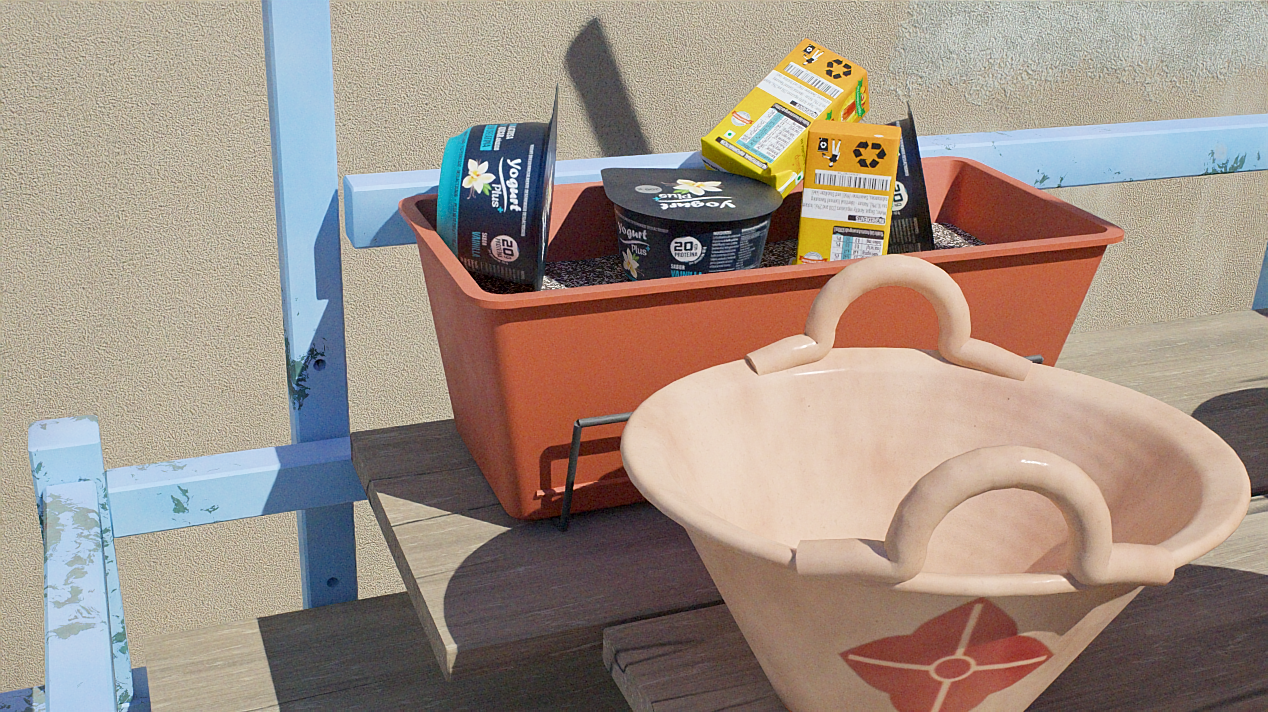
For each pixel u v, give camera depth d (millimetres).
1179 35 1825
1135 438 643
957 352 686
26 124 1328
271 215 1455
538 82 1510
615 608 708
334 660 900
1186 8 1812
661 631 691
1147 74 1831
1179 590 746
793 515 677
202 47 1362
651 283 709
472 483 822
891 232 831
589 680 892
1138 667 679
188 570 1582
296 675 884
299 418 906
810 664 580
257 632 924
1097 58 1789
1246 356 1056
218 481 864
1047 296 828
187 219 1423
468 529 773
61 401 1448
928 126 1730
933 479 487
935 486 486
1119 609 572
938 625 534
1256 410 965
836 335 781
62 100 1332
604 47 1523
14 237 1365
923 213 821
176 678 875
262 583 1626
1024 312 828
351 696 867
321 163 844
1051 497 489
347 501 905
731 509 651
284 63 812
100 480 829
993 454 484
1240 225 2009
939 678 563
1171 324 1111
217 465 873
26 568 1506
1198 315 2050
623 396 746
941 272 674
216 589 1606
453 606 703
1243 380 1013
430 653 911
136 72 1347
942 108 1727
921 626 536
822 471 684
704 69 1580
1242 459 894
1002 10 1703
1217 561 775
